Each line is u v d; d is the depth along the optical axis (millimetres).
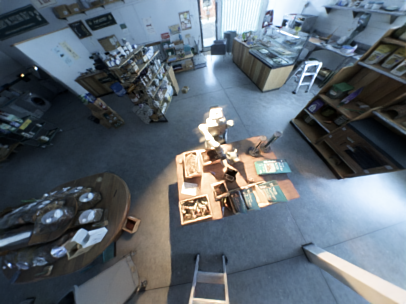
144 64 2072
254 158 1443
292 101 2863
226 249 1461
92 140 3084
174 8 4151
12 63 4158
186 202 1199
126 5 3804
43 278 969
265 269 1297
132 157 2549
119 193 1370
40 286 1437
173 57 4317
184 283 1322
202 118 2940
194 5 4188
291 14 3337
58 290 1397
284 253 1352
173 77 3361
